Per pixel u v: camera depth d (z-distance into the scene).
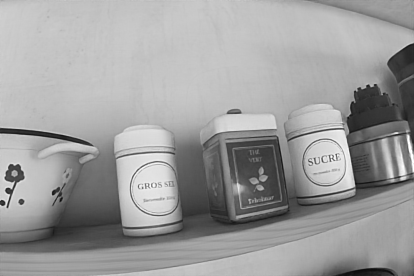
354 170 0.423
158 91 0.483
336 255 0.502
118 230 0.312
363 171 0.394
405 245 0.565
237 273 0.439
